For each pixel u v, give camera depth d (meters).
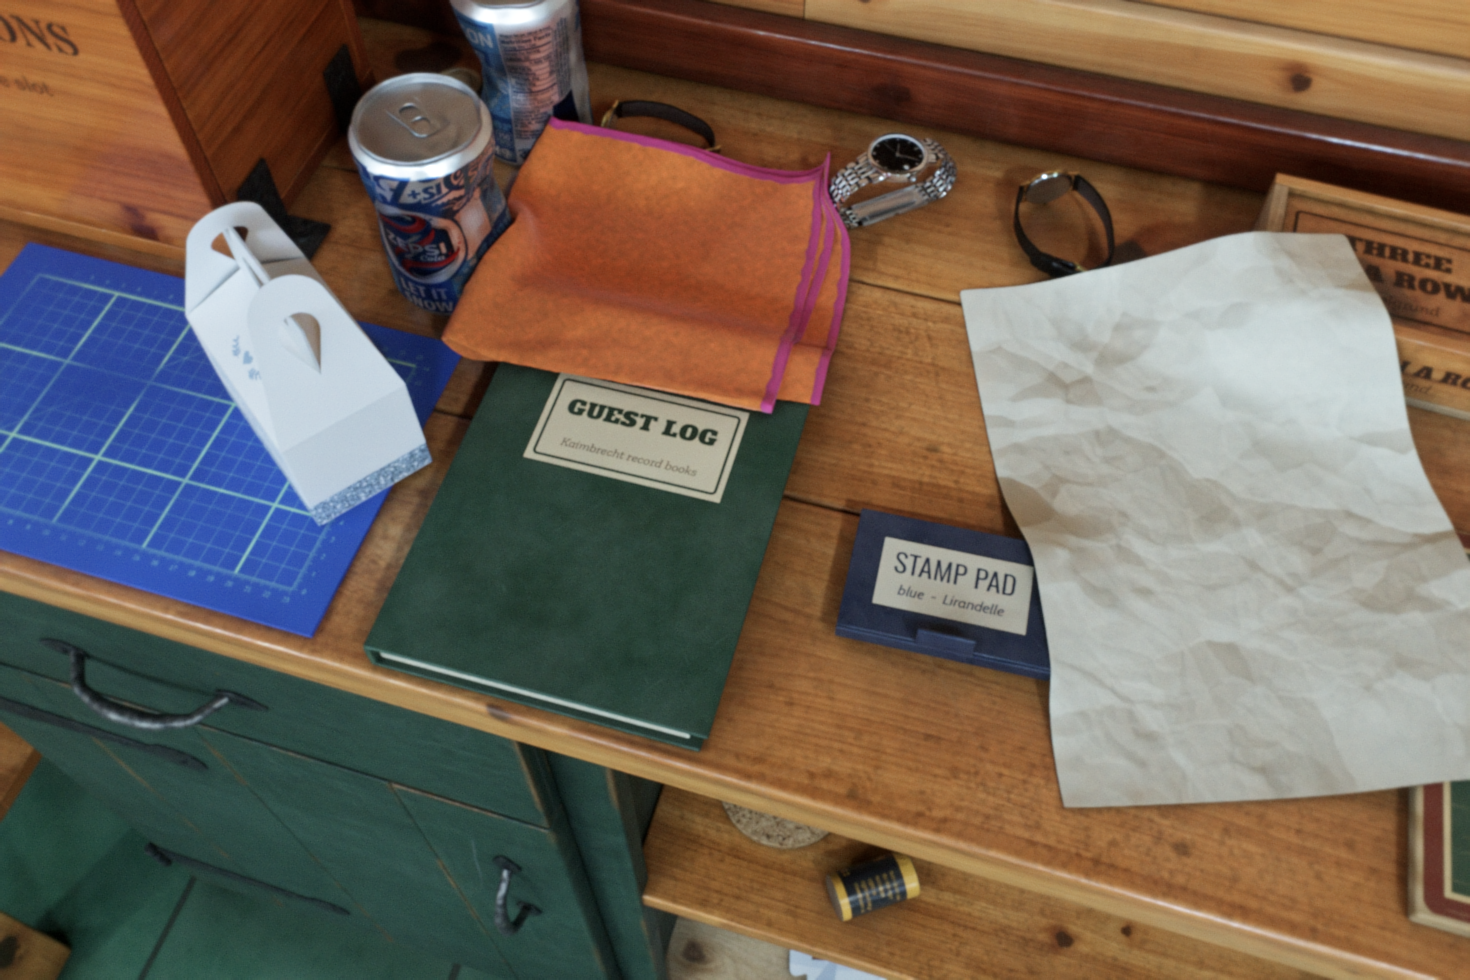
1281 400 0.649
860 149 0.766
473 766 0.679
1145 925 0.894
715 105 0.788
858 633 0.575
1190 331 0.663
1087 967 0.879
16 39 0.602
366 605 0.598
